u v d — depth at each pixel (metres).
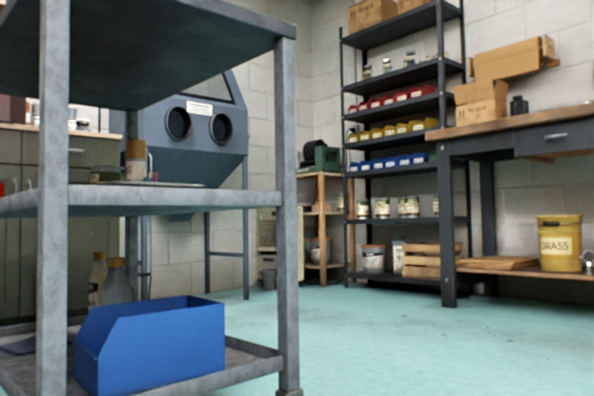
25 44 1.216
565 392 1.528
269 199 1.169
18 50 1.256
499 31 3.469
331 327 2.556
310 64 4.943
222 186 4.151
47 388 0.810
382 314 2.874
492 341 2.181
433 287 3.831
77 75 1.474
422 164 3.541
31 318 2.654
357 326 2.564
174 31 1.159
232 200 1.097
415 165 3.586
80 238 2.787
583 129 2.473
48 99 0.833
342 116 4.148
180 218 3.472
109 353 1.004
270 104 4.558
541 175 3.231
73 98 1.733
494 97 3.014
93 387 1.012
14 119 2.969
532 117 2.618
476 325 2.515
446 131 3.009
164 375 1.074
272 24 1.178
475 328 2.447
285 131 1.195
